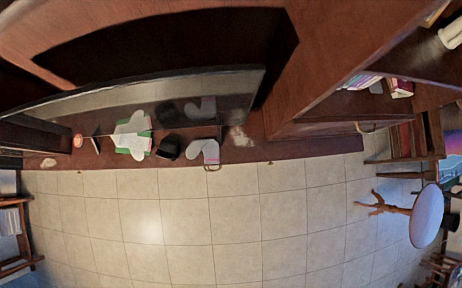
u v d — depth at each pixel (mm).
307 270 1425
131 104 541
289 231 1478
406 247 1412
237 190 1526
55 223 1467
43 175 1533
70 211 1490
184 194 1522
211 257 1453
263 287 1409
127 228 1480
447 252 1250
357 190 1514
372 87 590
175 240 1472
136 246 1459
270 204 1510
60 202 1499
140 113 640
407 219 1458
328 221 1483
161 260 1445
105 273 1412
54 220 1472
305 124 590
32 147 681
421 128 861
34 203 1489
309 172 1540
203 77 423
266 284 1413
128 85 414
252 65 412
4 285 1273
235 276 1428
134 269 1428
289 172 1542
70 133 803
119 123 738
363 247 1438
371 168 1538
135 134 1003
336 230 1470
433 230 741
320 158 1554
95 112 562
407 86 536
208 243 1469
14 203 1290
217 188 1528
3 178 1260
